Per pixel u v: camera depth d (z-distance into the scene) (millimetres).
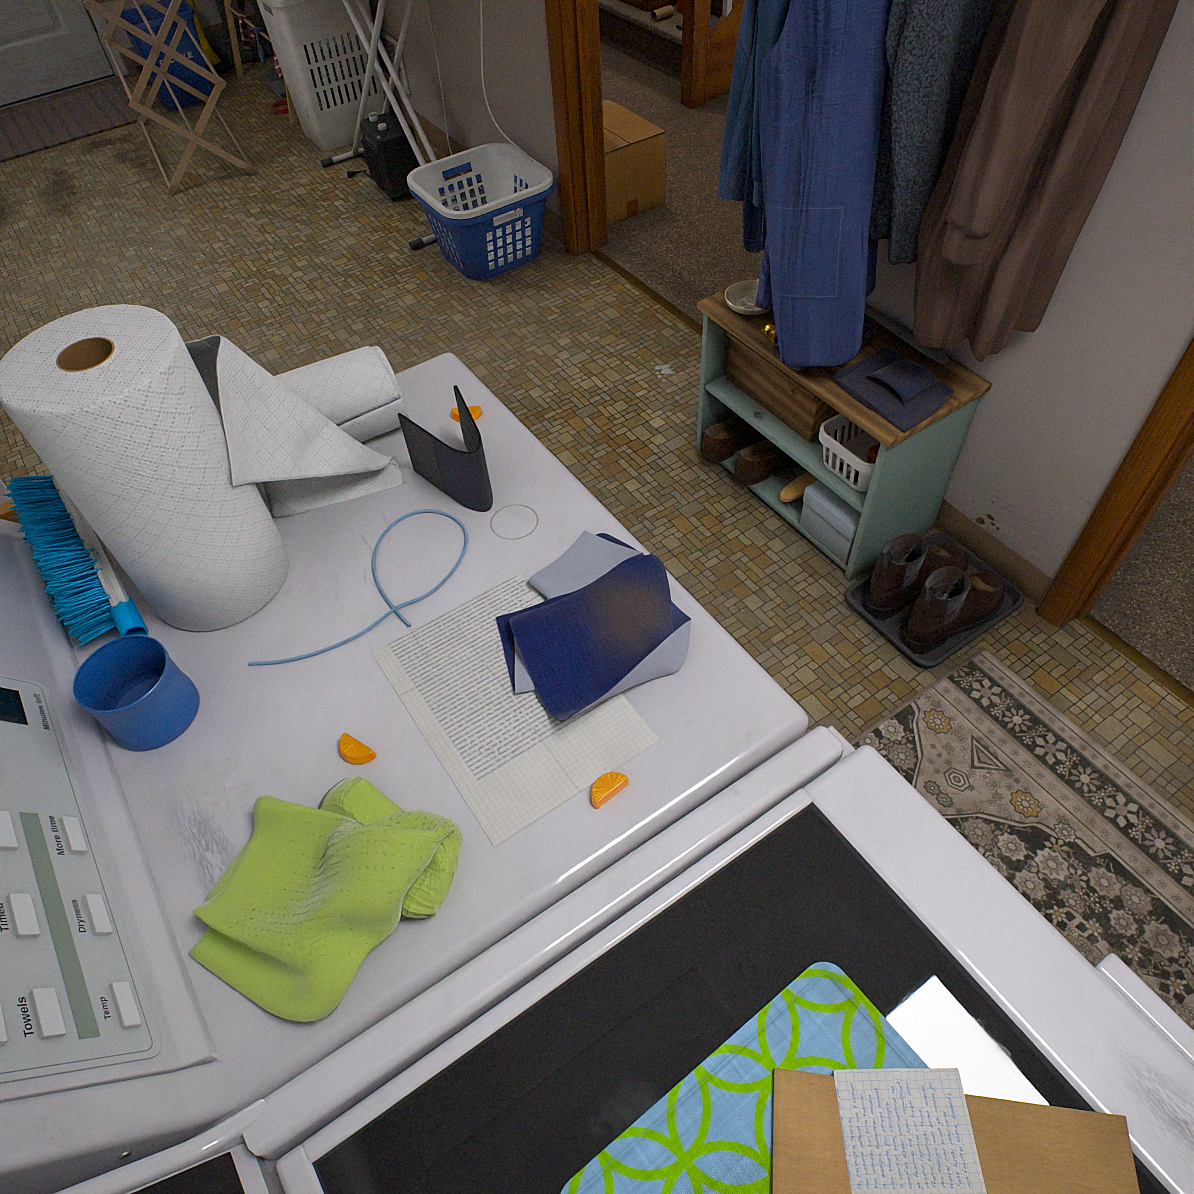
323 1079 556
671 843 653
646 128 2971
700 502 2198
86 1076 534
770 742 750
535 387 2519
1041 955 593
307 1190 528
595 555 882
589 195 2808
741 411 2065
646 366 2556
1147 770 1687
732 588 2019
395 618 851
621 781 720
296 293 2893
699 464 2285
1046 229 1340
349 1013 626
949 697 1801
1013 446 1787
